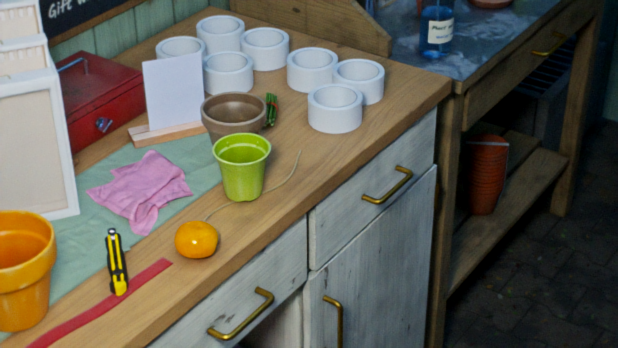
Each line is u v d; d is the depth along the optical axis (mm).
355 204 1850
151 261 1528
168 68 1764
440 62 2149
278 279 1698
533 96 3124
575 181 3295
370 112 1895
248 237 1575
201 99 1823
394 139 1900
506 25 2297
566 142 2994
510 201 2824
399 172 1965
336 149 1788
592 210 3159
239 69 1944
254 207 1643
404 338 2265
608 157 3414
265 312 1697
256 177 1627
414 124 1952
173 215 1625
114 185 1696
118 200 1636
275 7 2293
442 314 2482
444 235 2326
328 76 1953
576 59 2850
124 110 1856
